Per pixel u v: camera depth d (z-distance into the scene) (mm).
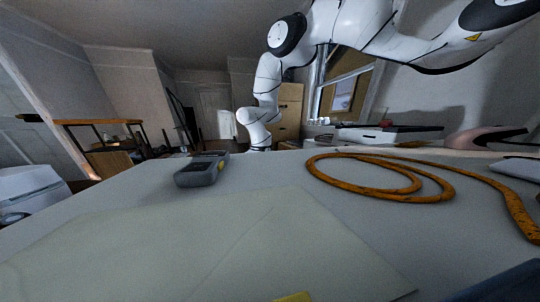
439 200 140
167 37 2283
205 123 4401
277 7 1711
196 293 70
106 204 149
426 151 360
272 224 115
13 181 880
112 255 91
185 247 96
